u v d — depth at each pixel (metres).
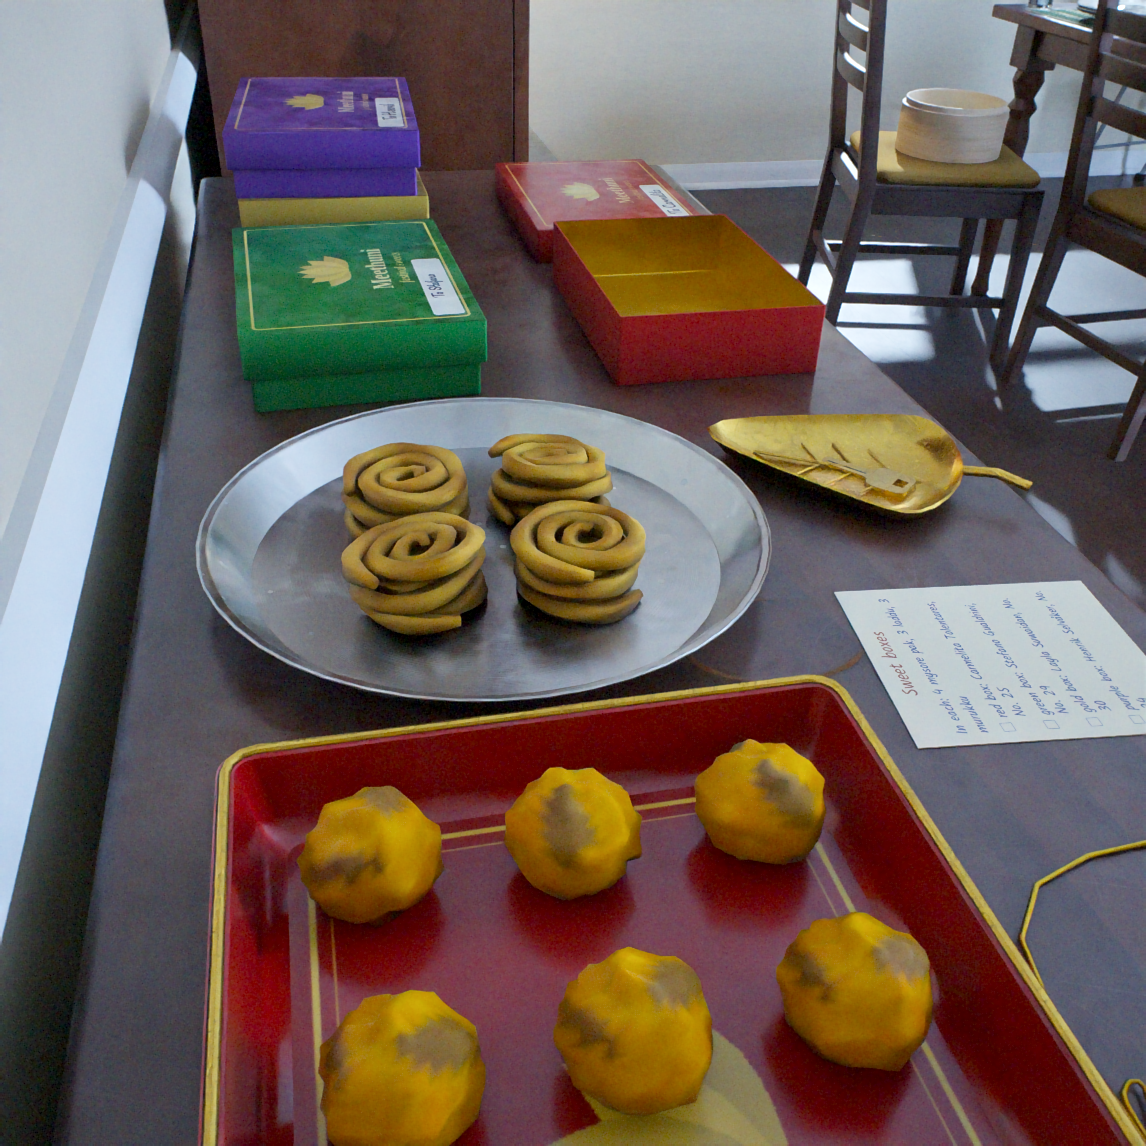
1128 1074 0.327
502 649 0.478
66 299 0.584
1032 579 0.539
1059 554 0.559
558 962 0.345
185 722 0.439
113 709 0.596
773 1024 0.329
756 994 0.338
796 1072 0.317
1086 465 2.488
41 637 0.398
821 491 0.587
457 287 0.706
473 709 0.450
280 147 0.830
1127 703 0.464
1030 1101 0.303
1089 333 2.582
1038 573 0.544
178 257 1.111
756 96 4.111
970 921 0.331
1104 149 4.537
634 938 0.353
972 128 2.717
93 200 0.689
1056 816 0.411
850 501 0.578
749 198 4.145
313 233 0.785
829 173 3.089
